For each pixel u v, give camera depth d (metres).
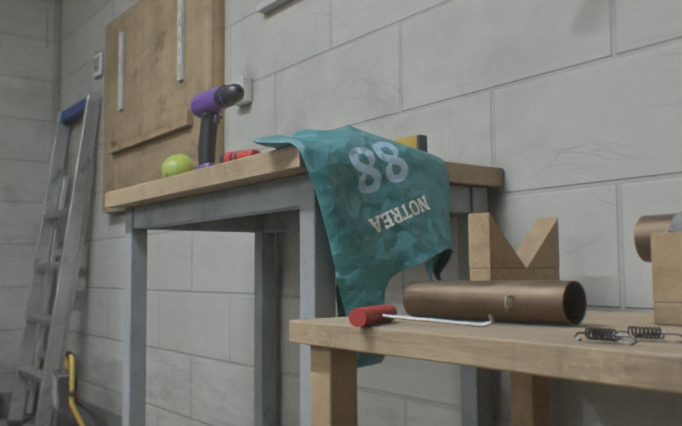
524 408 1.157
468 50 1.397
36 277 3.238
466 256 1.296
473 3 1.392
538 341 0.643
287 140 1.049
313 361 0.942
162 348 2.470
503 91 1.324
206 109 1.733
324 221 1.052
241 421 2.029
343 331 0.861
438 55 1.462
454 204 1.267
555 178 1.227
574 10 1.210
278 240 1.912
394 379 1.530
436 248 1.134
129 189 1.561
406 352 0.773
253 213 1.251
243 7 2.111
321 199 1.042
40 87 3.497
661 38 1.086
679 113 1.060
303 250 1.097
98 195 3.041
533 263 1.081
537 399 1.153
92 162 3.118
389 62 1.582
